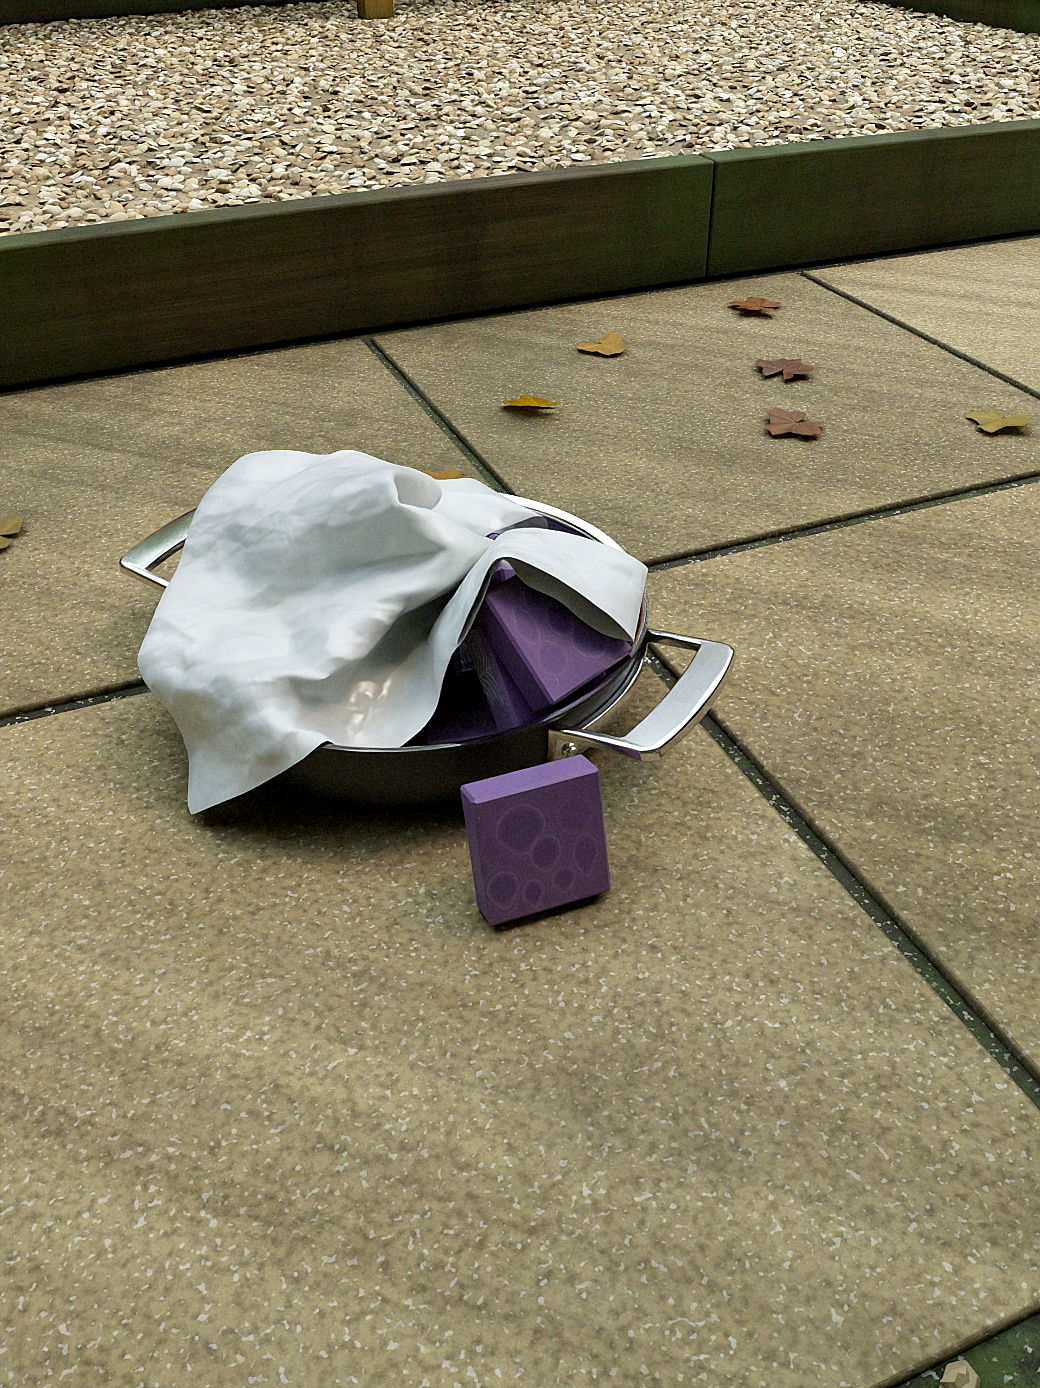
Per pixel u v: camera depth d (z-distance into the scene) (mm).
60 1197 551
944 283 1583
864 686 865
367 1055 614
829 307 1506
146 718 843
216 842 742
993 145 1659
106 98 2052
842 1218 540
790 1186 553
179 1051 617
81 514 1085
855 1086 596
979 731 822
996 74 2174
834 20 2714
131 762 804
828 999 640
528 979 653
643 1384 483
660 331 1441
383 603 743
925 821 750
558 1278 520
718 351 1388
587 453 1174
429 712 746
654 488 1113
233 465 875
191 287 1343
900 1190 551
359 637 733
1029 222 1758
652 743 701
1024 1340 500
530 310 1522
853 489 1109
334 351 1399
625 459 1162
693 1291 514
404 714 757
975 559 1007
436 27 2666
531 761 738
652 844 737
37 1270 523
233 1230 538
